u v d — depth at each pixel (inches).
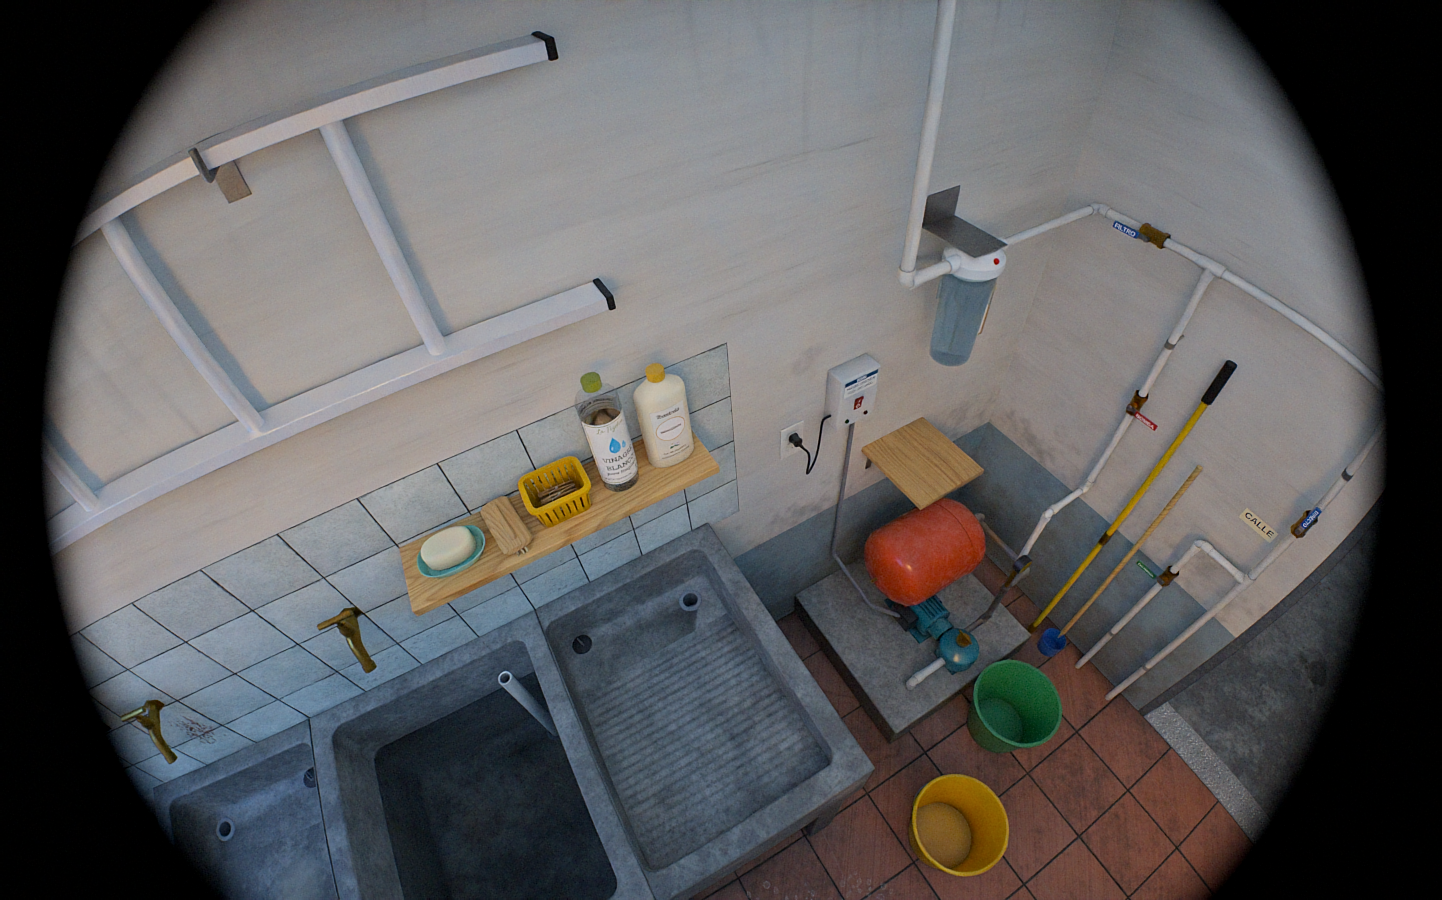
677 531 60.68
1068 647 83.38
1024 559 66.96
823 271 47.02
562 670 53.98
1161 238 47.63
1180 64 41.31
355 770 50.33
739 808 46.73
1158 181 48.02
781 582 82.25
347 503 38.49
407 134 26.82
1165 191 47.85
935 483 64.27
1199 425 53.98
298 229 26.90
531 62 25.25
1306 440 44.37
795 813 43.33
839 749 46.25
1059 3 40.28
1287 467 46.90
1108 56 46.61
